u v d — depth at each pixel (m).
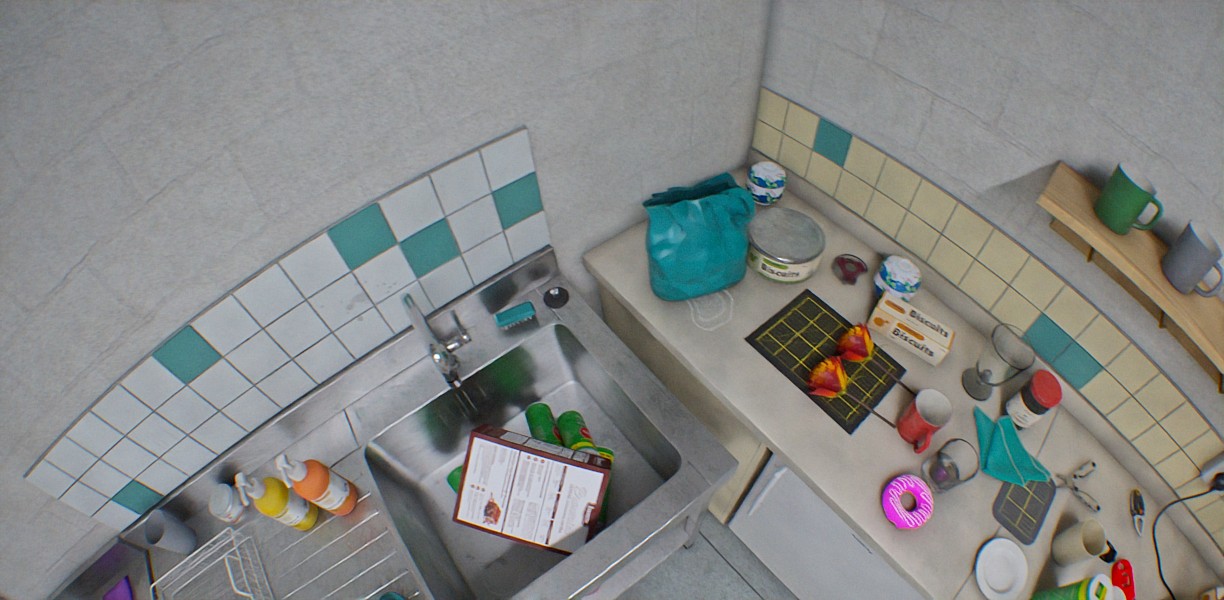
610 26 0.786
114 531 0.547
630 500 1.046
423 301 0.902
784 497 1.034
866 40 0.867
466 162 0.776
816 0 0.898
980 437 0.831
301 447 0.833
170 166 0.417
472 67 0.673
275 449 0.806
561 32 0.733
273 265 0.622
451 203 0.809
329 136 0.581
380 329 0.864
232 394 0.677
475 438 0.860
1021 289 0.858
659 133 1.063
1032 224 0.775
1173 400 0.599
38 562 0.357
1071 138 0.619
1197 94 0.369
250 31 0.404
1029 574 0.652
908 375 0.938
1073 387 0.829
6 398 0.276
